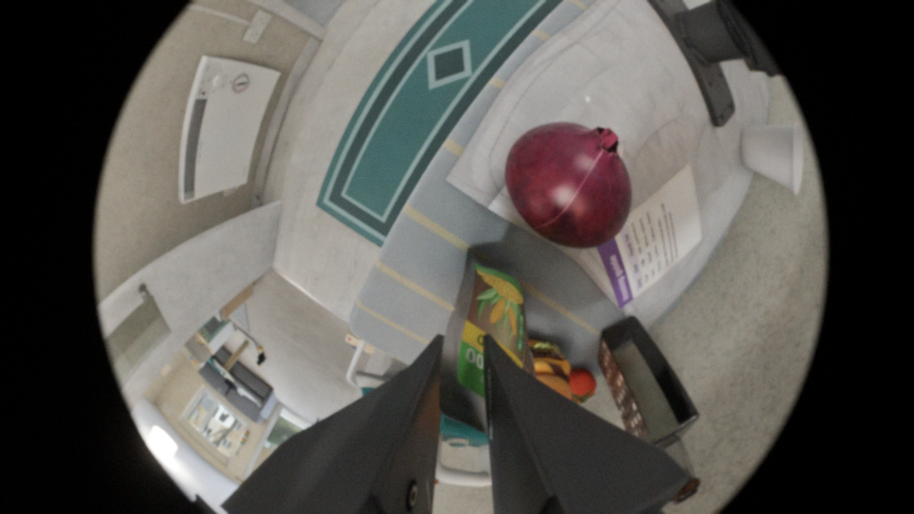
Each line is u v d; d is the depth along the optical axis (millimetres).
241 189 819
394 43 694
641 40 82
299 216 1092
